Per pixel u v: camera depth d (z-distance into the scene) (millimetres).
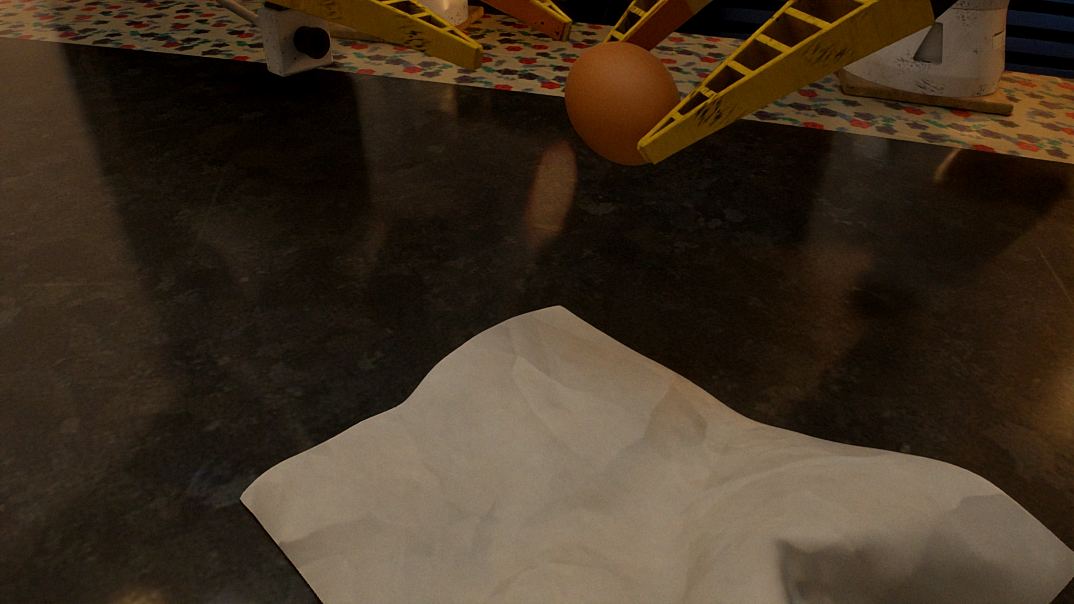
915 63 613
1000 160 525
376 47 715
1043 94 670
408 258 387
